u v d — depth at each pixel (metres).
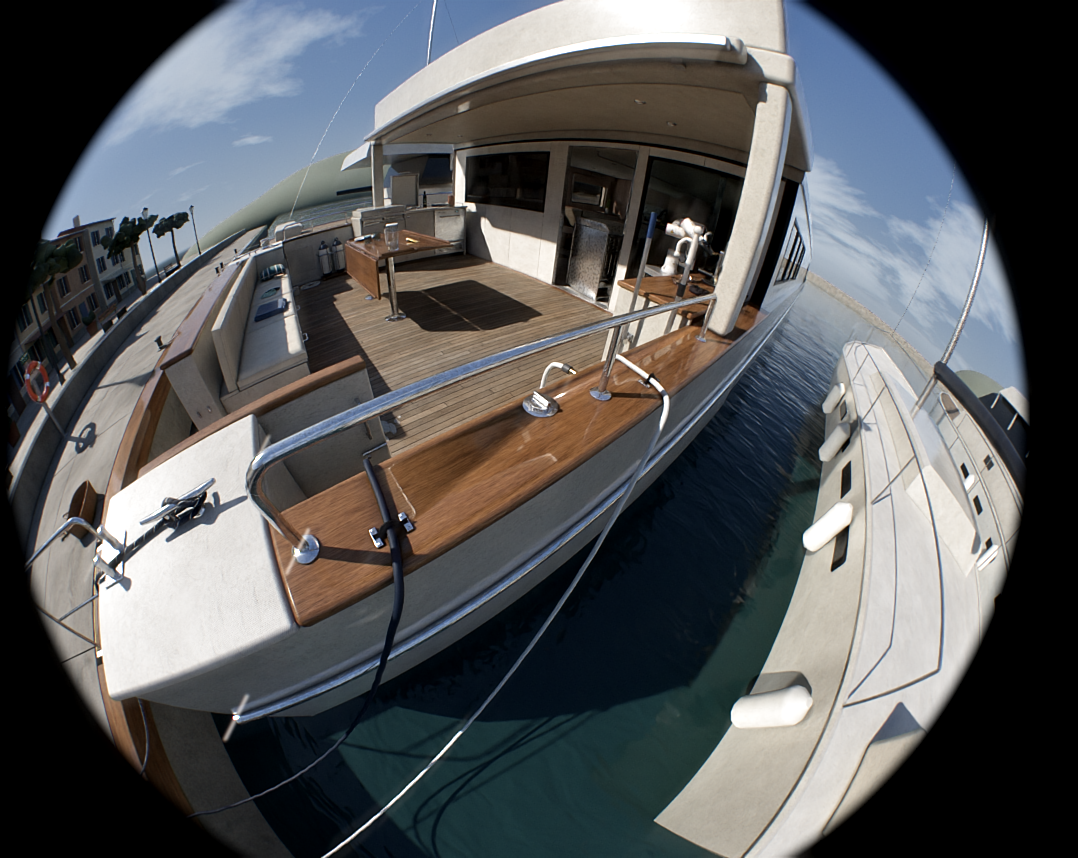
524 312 3.103
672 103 1.042
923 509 1.170
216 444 0.568
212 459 0.533
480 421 0.707
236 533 0.423
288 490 0.734
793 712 0.623
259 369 1.396
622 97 1.181
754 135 0.624
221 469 0.519
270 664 0.384
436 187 5.976
